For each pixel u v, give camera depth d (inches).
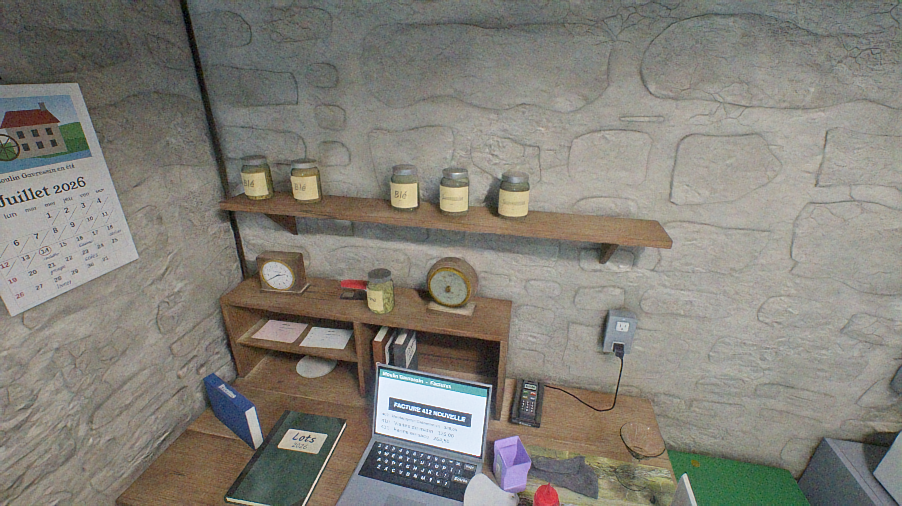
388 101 43.91
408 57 41.70
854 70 34.95
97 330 38.45
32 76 31.64
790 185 39.79
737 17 35.09
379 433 45.38
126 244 39.68
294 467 41.67
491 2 38.41
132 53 39.15
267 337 53.03
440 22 39.95
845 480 46.05
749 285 44.66
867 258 40.92
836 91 35.76
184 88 45.29
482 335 44.12
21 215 31.25
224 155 51.08
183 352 48.31
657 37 36.84
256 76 45.60
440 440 43.71
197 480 41.28
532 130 42.44
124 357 41.38
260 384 53.84
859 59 34.59
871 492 43.33
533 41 38.86
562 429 47.89
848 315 43.81
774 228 41.76
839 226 40.16
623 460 44.21
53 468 35.64
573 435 47.12
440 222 41.71
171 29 43.04
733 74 36.73
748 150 39.01
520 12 38.30
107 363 39.52
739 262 43.57
